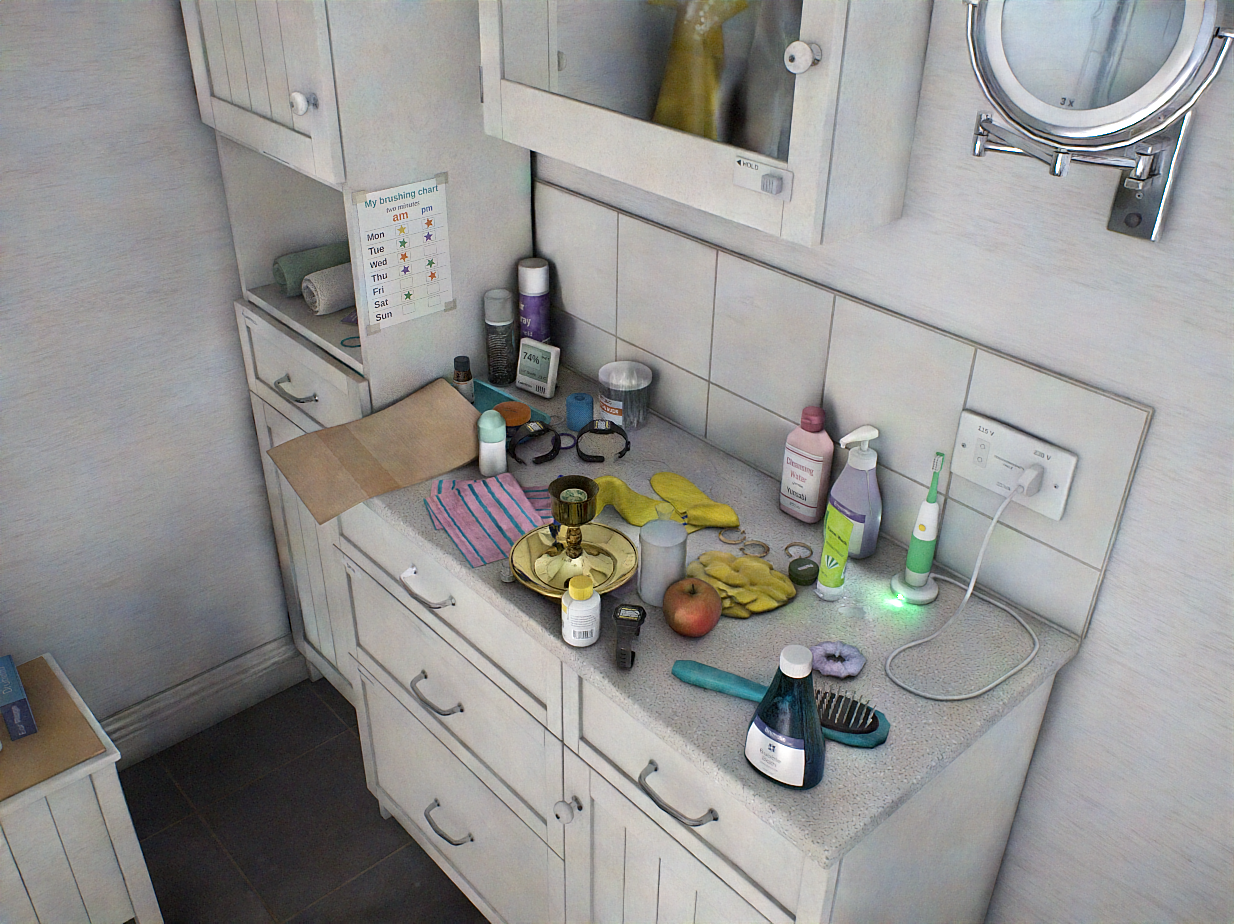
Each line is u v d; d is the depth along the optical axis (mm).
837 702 1181
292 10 1484
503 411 1678
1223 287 1059
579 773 1417
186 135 1827
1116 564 1247
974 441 1310
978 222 1230
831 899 1129
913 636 1307
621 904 1471
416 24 1534
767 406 1566
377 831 2106
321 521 1514
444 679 1654
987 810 1372
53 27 1634
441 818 1863
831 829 1062
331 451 1635
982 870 1466
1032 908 1526
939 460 1270
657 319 1678
